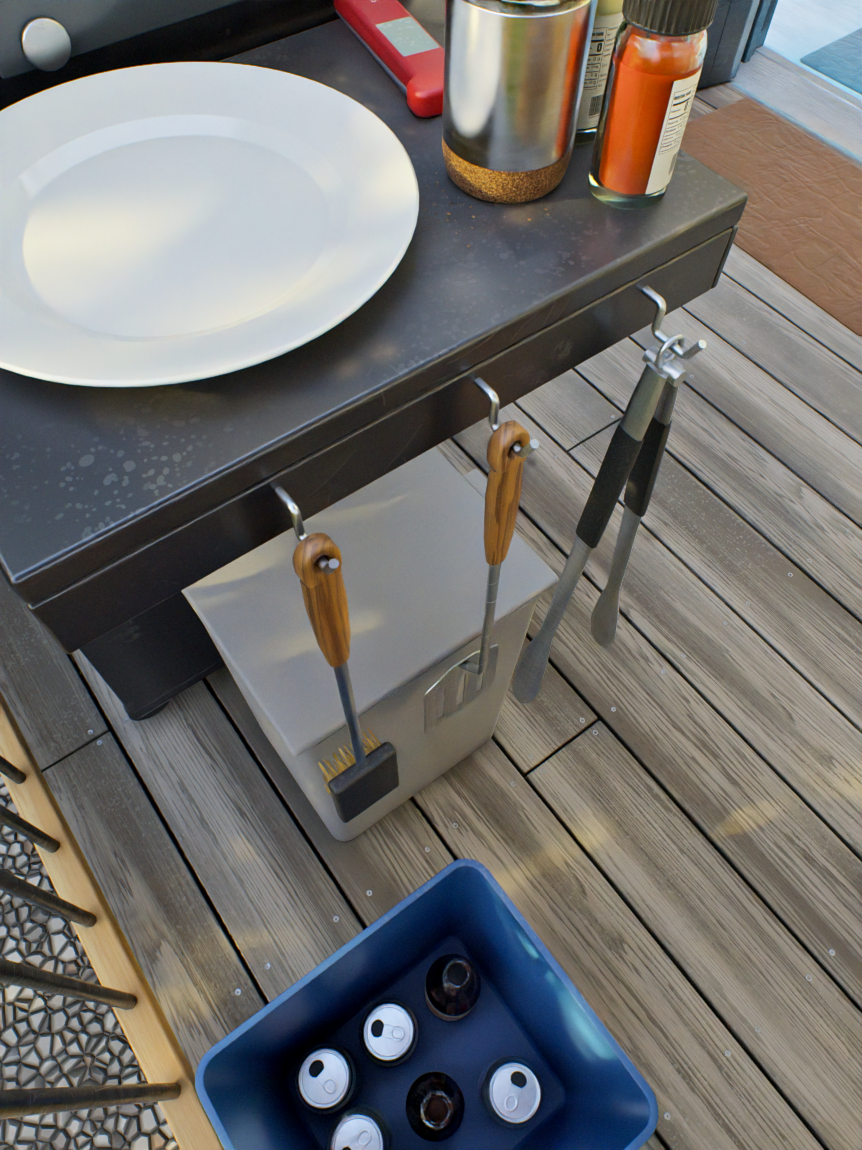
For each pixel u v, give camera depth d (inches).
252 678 29.74
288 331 14.68
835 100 81.28
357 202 17.02
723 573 53.04
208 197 17.59
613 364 62.63
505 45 15.01
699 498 56.13
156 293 16.02
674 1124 37.71
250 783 45.78
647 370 19.05
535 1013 35.46
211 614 31.08
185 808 45.04
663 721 47.81
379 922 29.62
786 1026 39.77
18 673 49.14
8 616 51.12
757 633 51.07
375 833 44.41
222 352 14.46
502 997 40.07
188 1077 34.57
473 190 17.74
